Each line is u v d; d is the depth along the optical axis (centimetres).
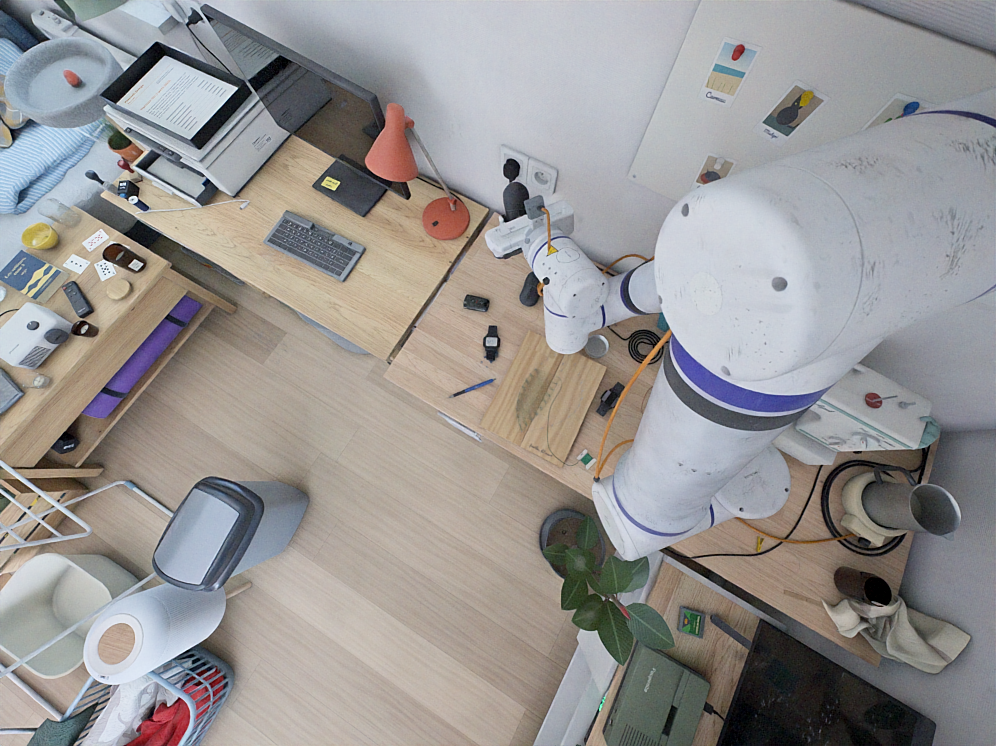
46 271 141.1
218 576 118.6
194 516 119.4
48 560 146.2
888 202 18.4
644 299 66.3
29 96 116.4
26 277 140.4
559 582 154.8
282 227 112.0
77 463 155.9
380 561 156.8
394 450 168.7
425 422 172.0
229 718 142.5
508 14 64.5
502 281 109.1
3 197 144.3
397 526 160.4
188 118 104.6
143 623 112.4
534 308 106.9
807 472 95.1
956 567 82.2
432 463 167.2
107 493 163.8
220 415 172.8
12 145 149.5
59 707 143.4
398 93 94.7
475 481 165.2
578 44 62.9
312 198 116.5
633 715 98.4
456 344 104.0
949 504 80.0
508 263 110.7
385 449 168.8
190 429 171.1
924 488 82.9
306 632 150.0
